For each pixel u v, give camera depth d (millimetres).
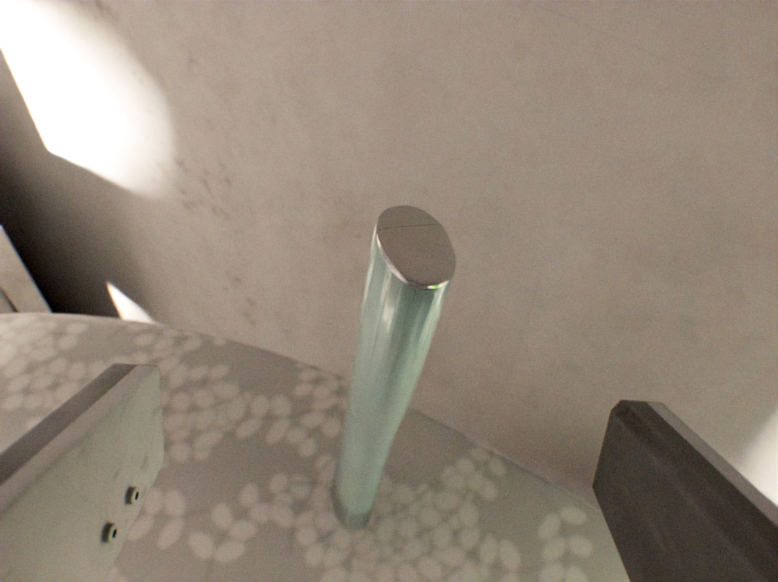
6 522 59
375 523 239
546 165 195
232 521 233
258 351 283
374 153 235
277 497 241
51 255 566
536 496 253
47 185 455
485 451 264
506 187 210
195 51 256
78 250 513
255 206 310
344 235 282
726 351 202
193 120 291
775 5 134
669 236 186
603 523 250
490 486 253
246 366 276
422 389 335
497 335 266
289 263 328
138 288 491
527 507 250
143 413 94
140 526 228
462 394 315
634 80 162
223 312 424
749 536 67
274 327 392
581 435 279
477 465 259
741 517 70
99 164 381
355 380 171
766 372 199
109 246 465
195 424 256
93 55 303
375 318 144
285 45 225
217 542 227
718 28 143
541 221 211
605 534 246
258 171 288
